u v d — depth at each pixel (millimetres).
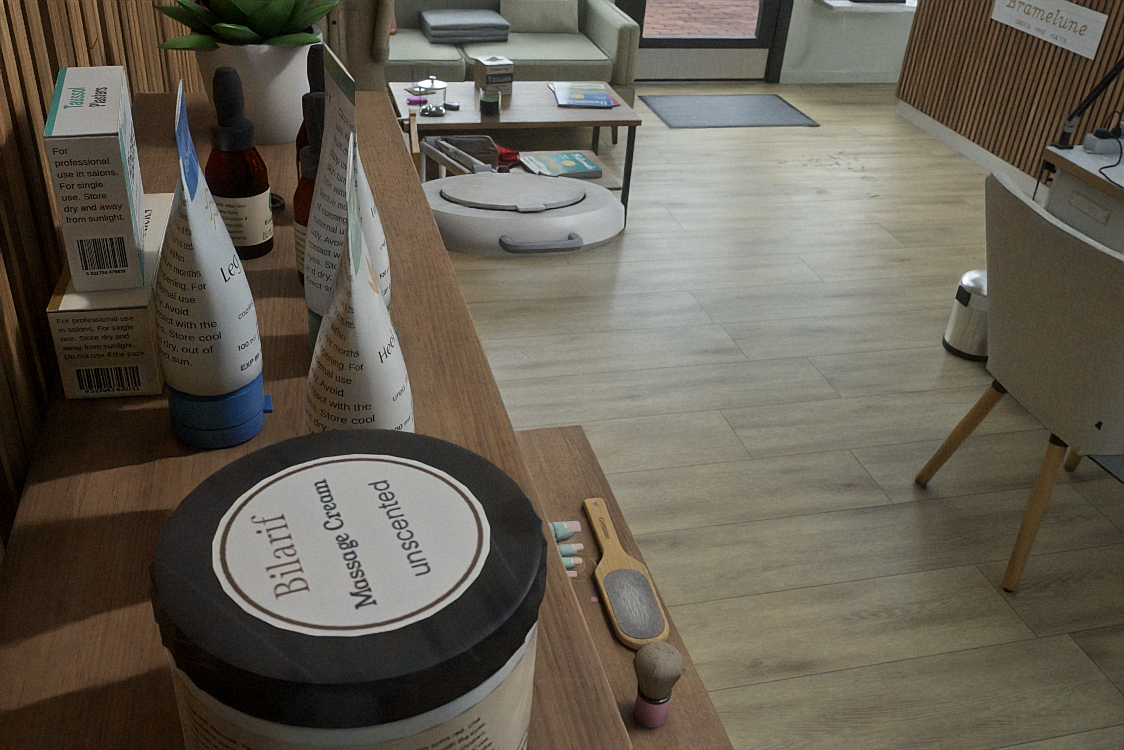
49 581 357
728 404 3072
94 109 431
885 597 2408
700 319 3515
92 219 425
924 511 2695
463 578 260
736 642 2255
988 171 5006
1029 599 2436
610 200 937
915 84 5499
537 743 313
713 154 4949
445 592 256
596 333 3384
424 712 242
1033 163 4683
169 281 384
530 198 903
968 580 2478
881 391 3194
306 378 477
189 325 392
